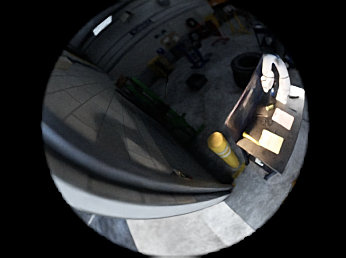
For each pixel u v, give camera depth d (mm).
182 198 486
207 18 5929
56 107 258
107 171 266
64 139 146
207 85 3105
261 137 678
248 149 720
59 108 277
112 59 5044
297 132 420
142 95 1573
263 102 788
